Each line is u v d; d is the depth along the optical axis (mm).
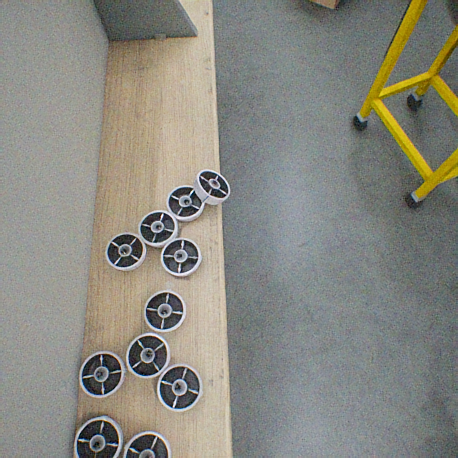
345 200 1562
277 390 1313
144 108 664
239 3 1968
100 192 607
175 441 481
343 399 1299
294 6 1953
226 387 502
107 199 603
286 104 1737
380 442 1251
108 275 559
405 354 1347
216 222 585
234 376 1331
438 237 1498
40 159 430
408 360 1339
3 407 339
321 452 1244
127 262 562
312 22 1912
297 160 1633
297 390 1311
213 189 570
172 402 494
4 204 356
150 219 580
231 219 1542
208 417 490
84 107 575
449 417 1273
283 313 1405
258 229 1524
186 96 671
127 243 573
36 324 403
